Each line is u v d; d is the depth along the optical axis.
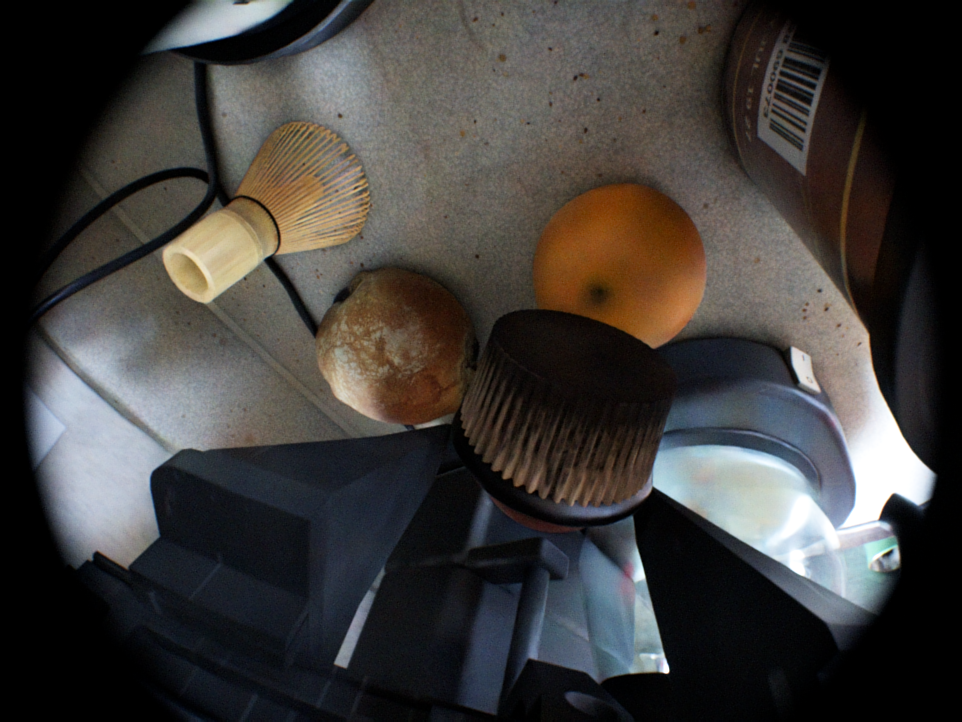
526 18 0.142
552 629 0.229
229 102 0.190
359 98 0.177
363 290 0.214
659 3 0.128
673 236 0.136
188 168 0.207
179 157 0.218
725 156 0.156
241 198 0.164
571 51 0.147
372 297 0.209
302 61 0.170
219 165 0.216
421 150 0.187
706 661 0.080
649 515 0.119
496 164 0.183
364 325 0.206
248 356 0.310
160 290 0.270
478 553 0.202
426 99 0.171
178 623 0.057
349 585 0.080
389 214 0.214
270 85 0.181
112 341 0.236
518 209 0.195
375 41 0.159
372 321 0.204
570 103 0.159
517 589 0.223
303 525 0.055
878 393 0.206
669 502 0.112
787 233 0.169
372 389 0.213
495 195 0.193
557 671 0.057
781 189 0.100
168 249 0.140
